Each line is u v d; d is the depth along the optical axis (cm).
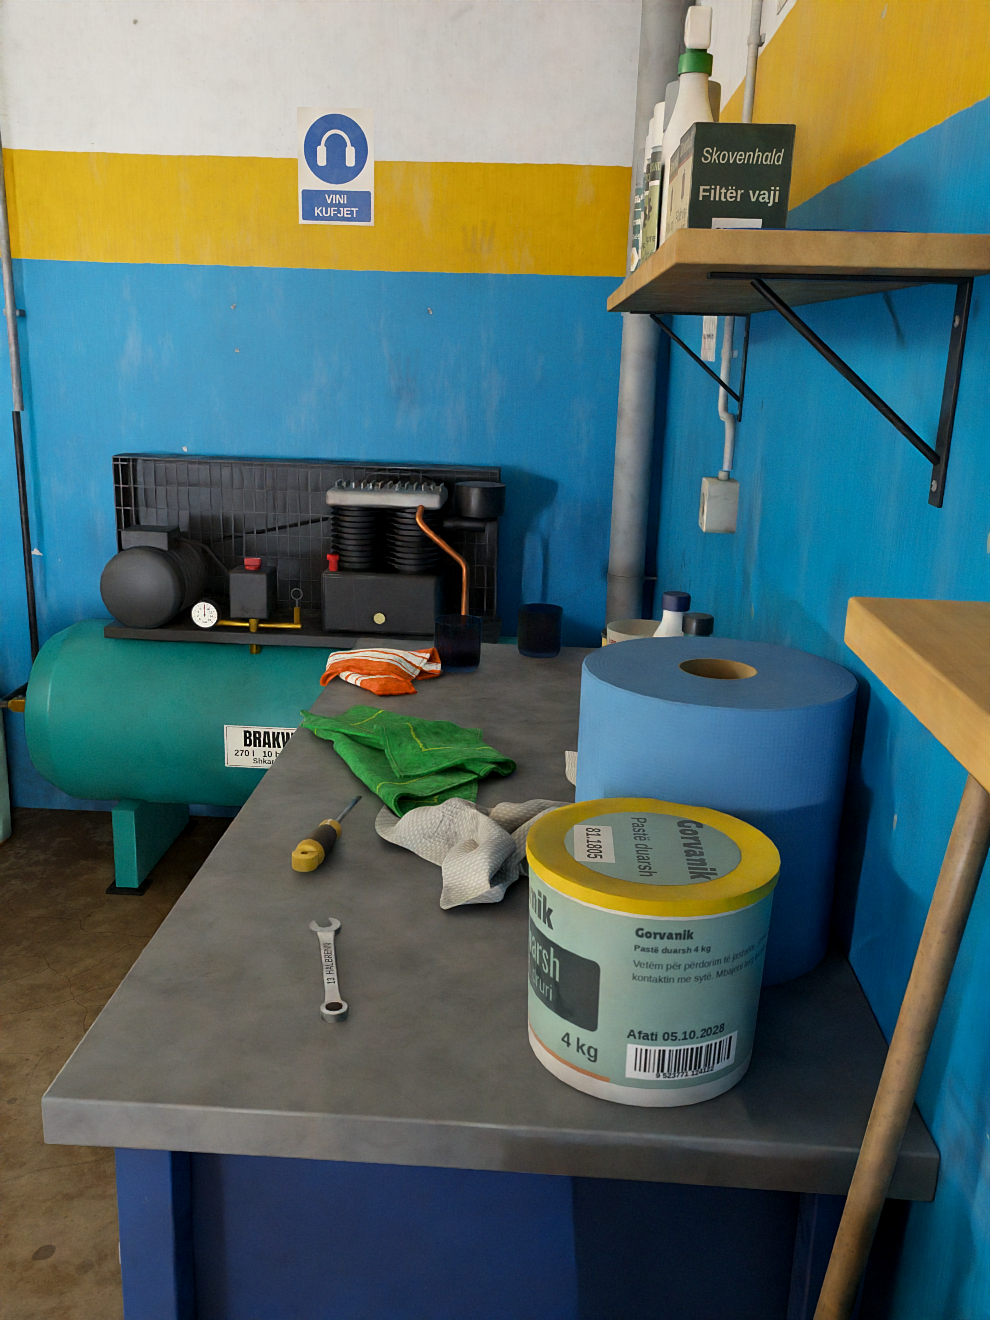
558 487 325.5
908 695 43.0
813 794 100.3
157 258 315.6
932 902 72.6
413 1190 95.9
